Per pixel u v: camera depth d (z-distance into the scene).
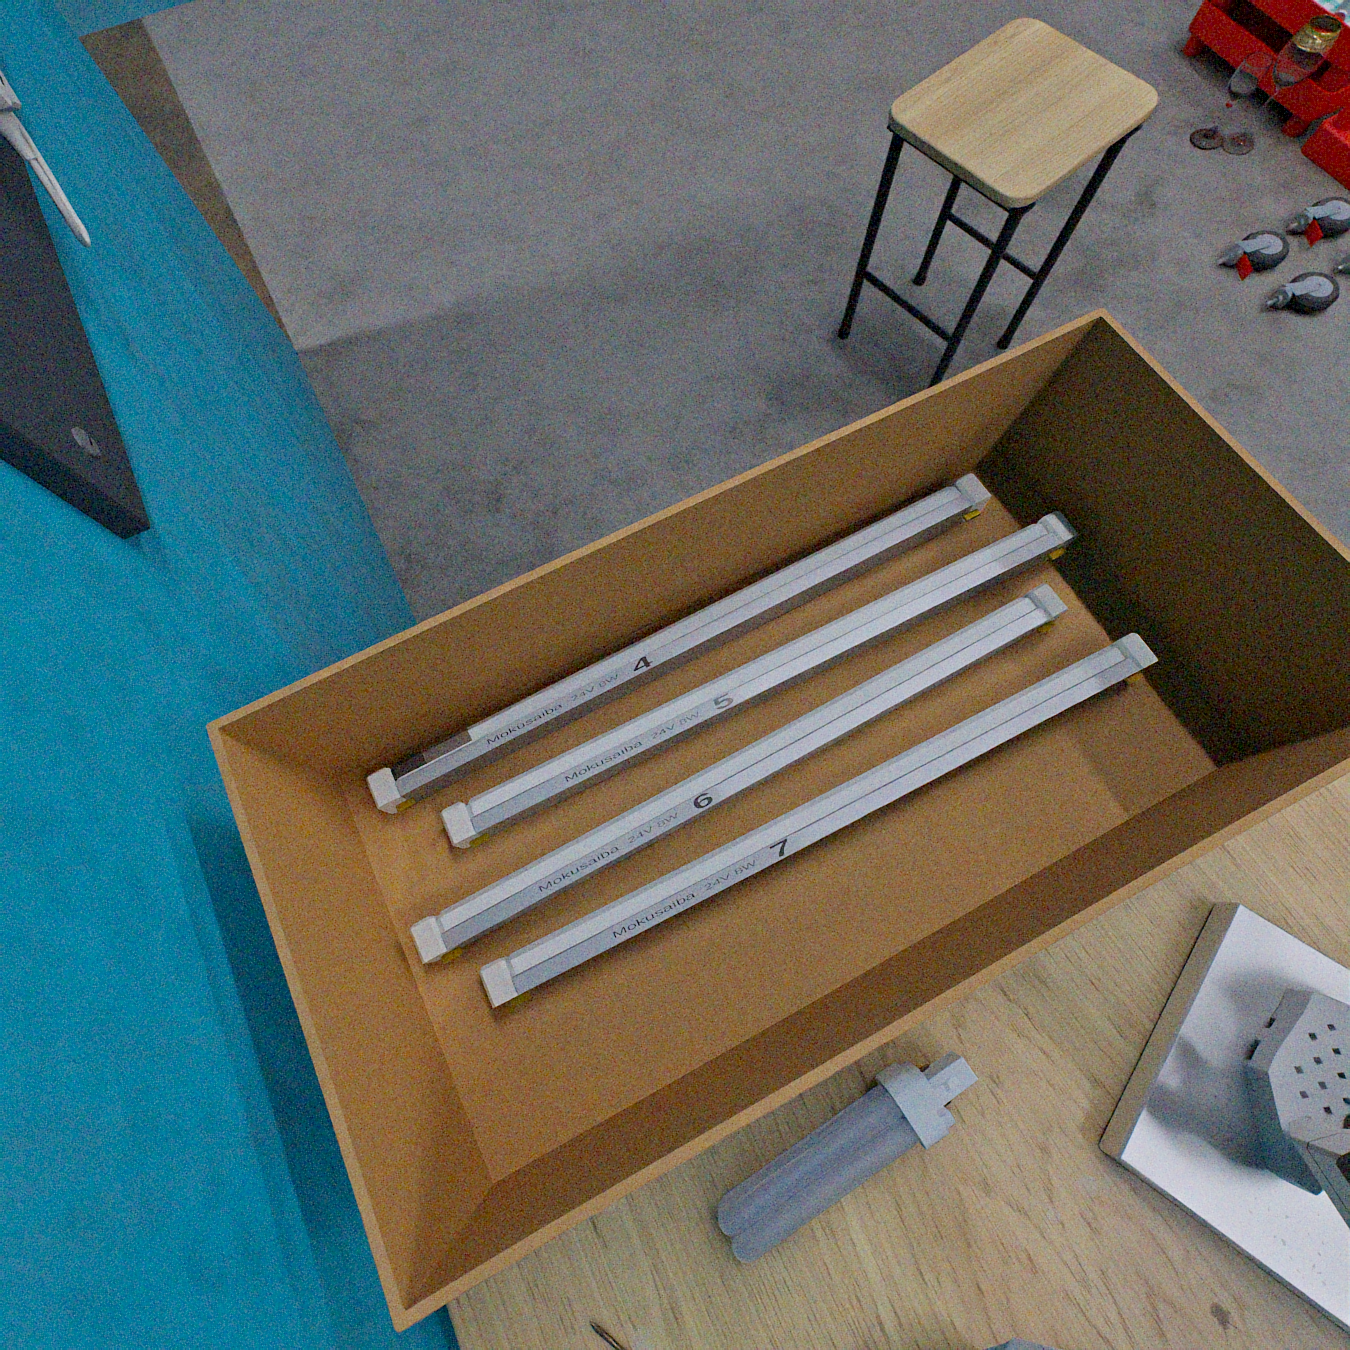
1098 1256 0.334
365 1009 0.312
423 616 1.346
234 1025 0.306
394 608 1.186
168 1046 0.266
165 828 0.327
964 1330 0.327
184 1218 0.239
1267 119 1.691
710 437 1.457
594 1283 0.337
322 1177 0.313
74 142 0.745
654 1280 0.336
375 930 0.362
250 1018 0.318
